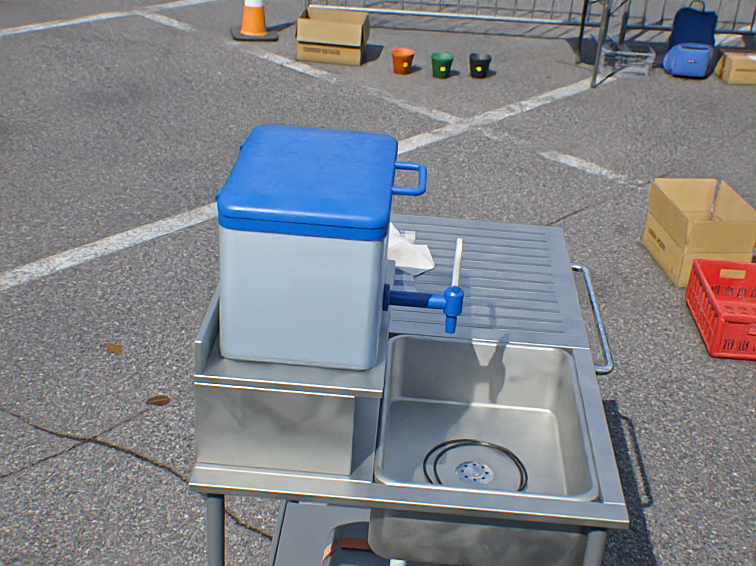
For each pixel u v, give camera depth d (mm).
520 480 1643
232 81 5705
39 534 2529
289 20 6919
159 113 5182
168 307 3521
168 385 3118
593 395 1650
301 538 2318
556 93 5903
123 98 5343
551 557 1469
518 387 1803
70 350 3250
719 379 3353
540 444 1735
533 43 6818
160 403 3032
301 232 1313
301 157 1450
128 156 4666
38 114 5057
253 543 2550
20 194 4236
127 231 4005
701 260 3725
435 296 1513
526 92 5882
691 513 2760
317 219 1303
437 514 1445
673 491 2836
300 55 6123
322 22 6018
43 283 3608
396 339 1761
